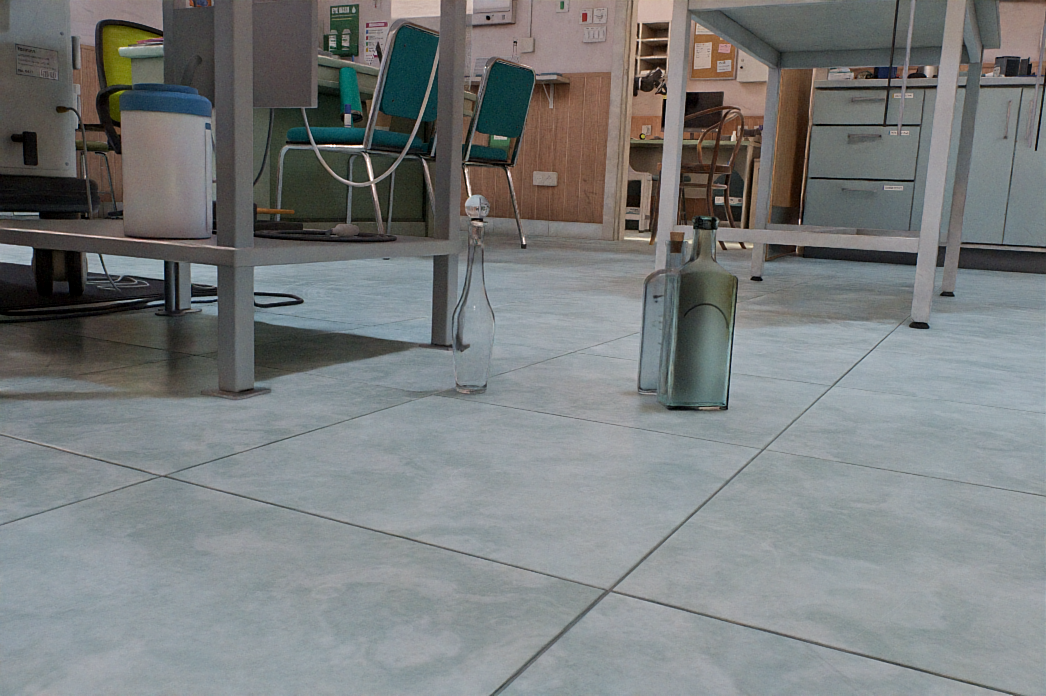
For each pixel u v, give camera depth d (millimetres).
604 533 668
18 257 2672
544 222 5774
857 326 1944
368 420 964
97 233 1166
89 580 552
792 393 1206
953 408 1157
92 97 5381
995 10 2191
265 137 3516
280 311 1773
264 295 2008
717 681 467
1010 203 4109
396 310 1865
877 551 656
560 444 904
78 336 1393
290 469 786
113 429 886
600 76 5477
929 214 1912
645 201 7206
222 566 580
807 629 529
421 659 476
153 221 1100
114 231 1227
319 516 680
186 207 1112
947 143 1879
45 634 484
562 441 916
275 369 1210
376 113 3158
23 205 1677
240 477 758
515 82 4034
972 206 4182
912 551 659
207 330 1506
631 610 544
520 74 4046
